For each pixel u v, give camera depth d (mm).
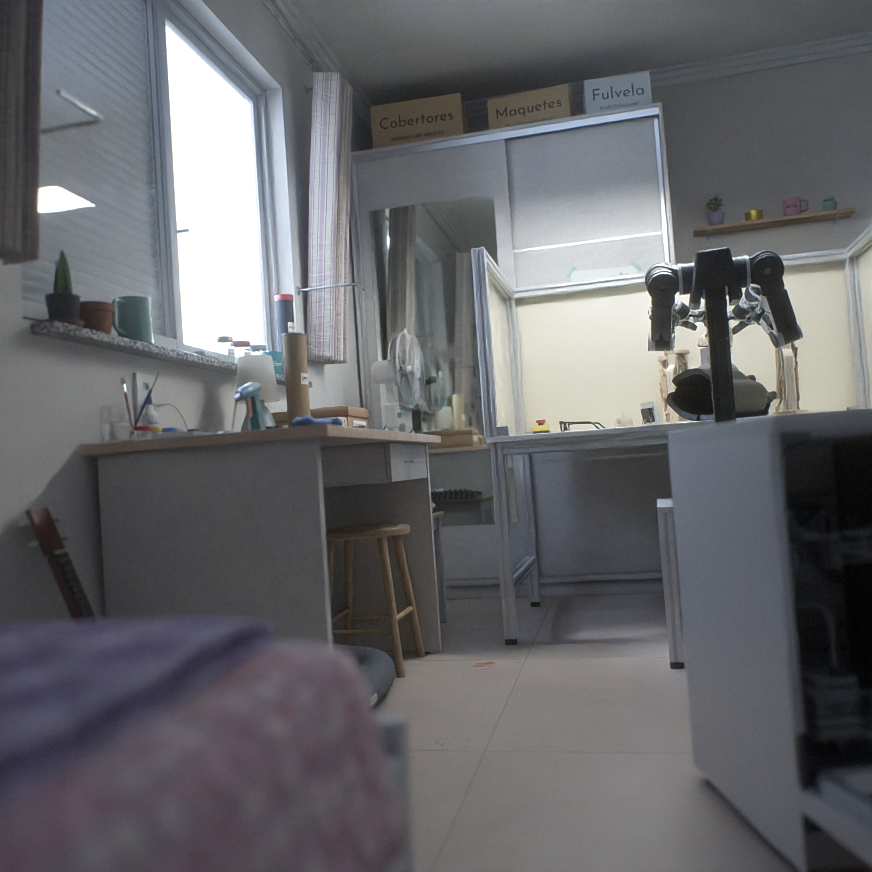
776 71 3988
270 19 3118
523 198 3715
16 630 777
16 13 1503
